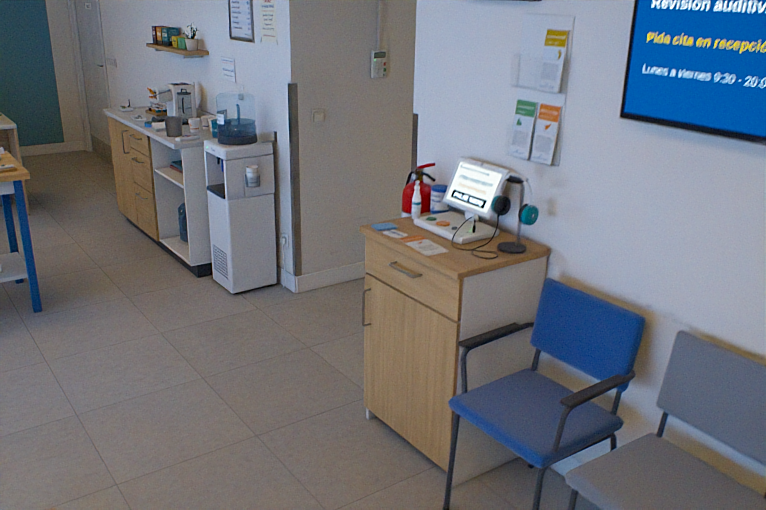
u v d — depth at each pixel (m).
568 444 2.386
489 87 2.939
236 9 4.635
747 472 2.325
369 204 4.830
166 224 5.290
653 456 2.328
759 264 2.164
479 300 2.685
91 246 5.447
